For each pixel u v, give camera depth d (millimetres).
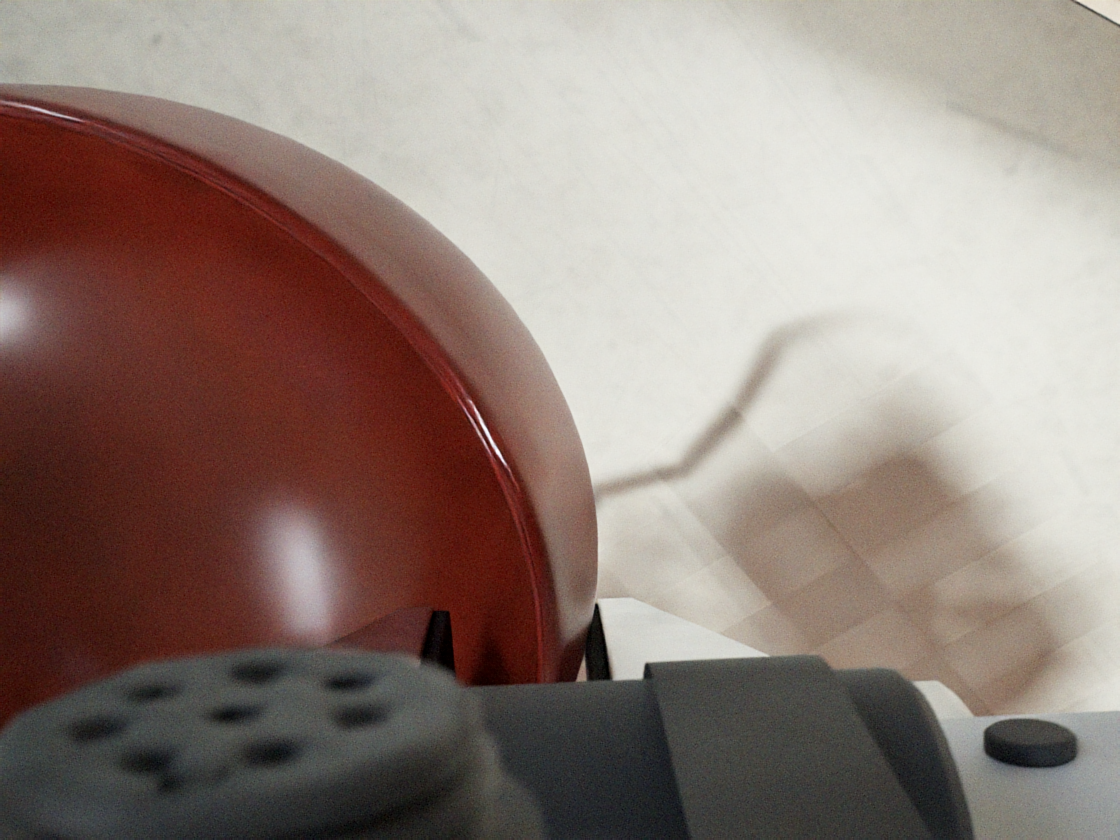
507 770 81
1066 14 246
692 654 149
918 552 289
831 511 283
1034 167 257
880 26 244
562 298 259
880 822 67
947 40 246
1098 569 295
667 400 269
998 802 94
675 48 242
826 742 76
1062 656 303
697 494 279
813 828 67
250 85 238
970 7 244
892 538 287
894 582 291
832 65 246
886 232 260
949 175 256
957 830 78
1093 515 290
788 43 243
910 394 274
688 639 154
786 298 263
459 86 241
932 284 265
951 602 294
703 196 253
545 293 258
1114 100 253
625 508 278
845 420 275
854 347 269
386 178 246
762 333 266
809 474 279
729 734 78
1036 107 252
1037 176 258
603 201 252
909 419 276
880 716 83
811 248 259
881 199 257
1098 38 248
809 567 287
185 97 237
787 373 270
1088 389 277
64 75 234
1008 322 270
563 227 253
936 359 271
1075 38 248
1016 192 259
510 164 248
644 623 162
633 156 249
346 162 245
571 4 237
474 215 251
